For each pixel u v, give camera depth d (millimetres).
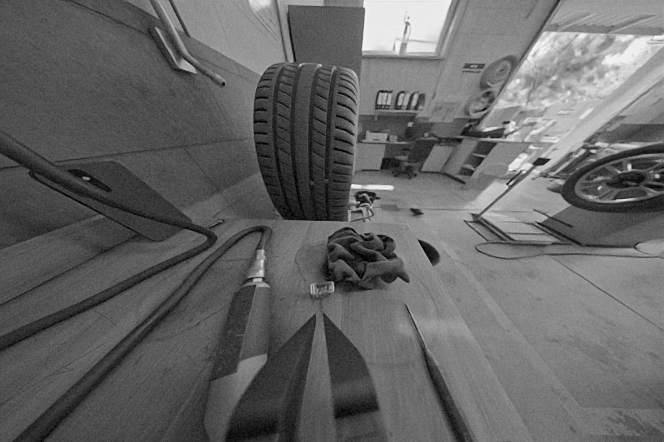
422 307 183
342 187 327
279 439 56
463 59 2392
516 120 8380
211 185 481
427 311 179
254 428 54
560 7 1976
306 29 969
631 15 2743
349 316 172
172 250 250
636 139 3143
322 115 263
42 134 212
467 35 2204
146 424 107
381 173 3331
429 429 109
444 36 2297
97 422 107
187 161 405
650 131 3001
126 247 253
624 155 1044
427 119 3051
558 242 1397
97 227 235
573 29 3080
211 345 146
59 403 107
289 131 268
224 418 93
